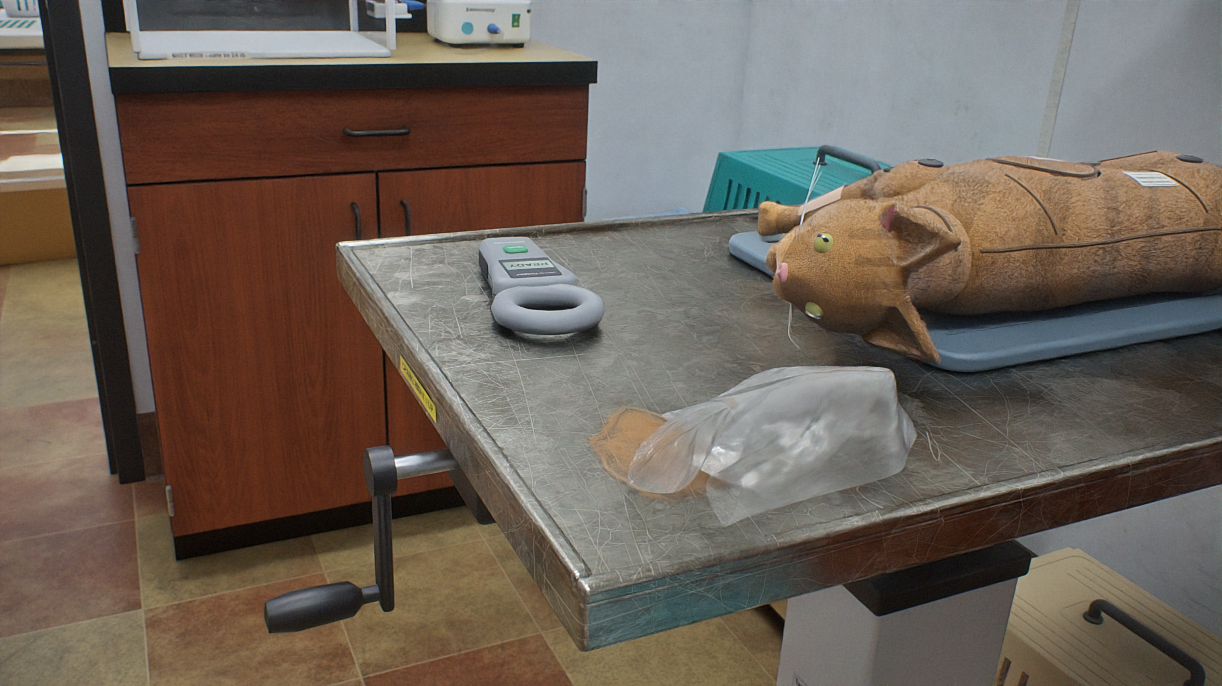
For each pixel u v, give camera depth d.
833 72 2.118
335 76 1.601
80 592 1.800
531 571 0.528
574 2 2.179
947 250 0.649
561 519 0.531
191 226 1.616
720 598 0.503
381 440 1.890
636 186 2.401
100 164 1.901
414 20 2.035
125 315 2.028
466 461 0.616
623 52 2.267
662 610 0.490
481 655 1.695
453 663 1.674
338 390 1.819
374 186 1.714
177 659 1.653
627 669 1.679
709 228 1.050
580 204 1.886
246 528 1.933
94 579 1.836
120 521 2.010
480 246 0.883
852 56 2.058
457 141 1.746
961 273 0.723
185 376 1.697
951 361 0.729
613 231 1.024
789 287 0.702
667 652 1.723
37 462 2.203
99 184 1.913
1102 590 1.461
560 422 0.633
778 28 2.273
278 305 1.719
